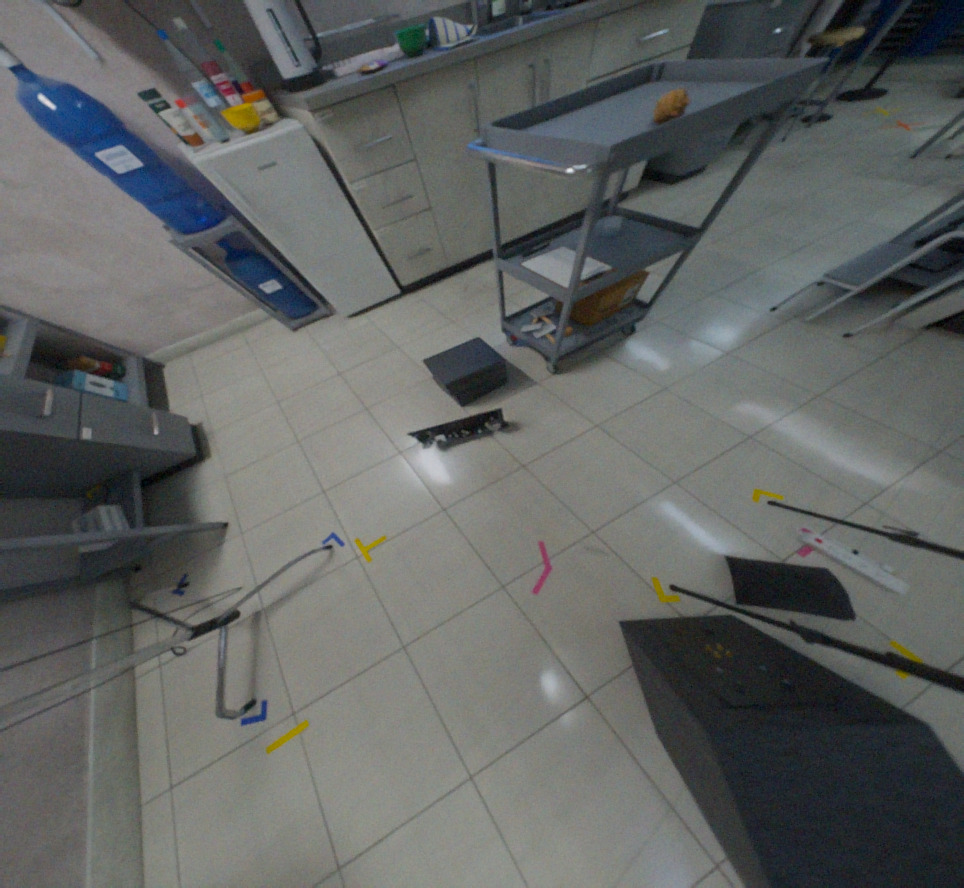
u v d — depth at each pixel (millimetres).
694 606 752
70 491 1037
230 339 1735
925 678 368
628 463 978
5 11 733
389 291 1610
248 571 974
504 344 1367
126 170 904
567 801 613
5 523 893
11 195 967
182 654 863
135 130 975
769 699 437
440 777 658
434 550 921
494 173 639
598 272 769
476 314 1517
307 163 987
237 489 1157
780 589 670
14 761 634
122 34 828
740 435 971
